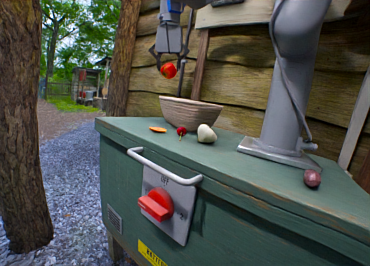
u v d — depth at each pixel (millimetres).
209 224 266
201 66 752
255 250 217
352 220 135
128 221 440
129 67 1109
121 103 1141
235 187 217
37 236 551
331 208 155
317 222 154
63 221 744
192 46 803
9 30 368
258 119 647
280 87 328
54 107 4554
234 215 236
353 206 164
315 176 197
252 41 617
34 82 463
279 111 333
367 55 393
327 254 157
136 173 384
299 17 226
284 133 331
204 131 348
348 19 414
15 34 377
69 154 1575
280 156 310
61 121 2900
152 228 370
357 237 131
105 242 704
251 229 220
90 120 3419
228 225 243
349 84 430
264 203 194
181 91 870
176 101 438
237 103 686
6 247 545
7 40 371
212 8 659
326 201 171
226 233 247
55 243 605
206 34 715
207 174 244
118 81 1081
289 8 234
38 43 439
